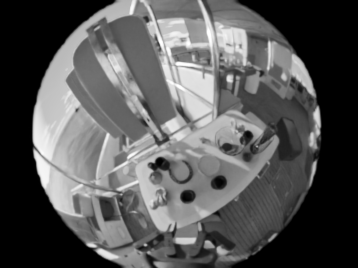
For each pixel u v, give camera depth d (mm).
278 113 1015
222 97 911
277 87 1218
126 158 1903
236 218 488
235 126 433
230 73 2394
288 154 460
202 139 482
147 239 56
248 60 1961
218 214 593
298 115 685
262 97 1382
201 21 999
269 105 1198
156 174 425
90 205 419
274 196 401
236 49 1824
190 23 1047
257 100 1364
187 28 1176
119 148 2500
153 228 604
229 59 1049
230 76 1325
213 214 575
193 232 372
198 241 52
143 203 832
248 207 512
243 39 1207
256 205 477
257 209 436
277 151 708
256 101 1355
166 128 2157
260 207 431
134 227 605
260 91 1522
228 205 625
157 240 66
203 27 1182
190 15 723
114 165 1861
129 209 785
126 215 724
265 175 638
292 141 426
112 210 681
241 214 495
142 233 548
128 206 806
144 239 55
